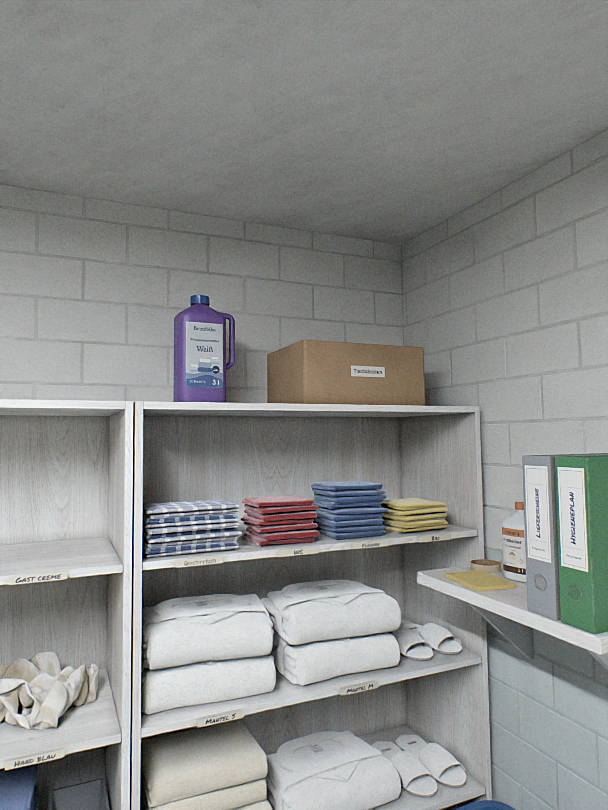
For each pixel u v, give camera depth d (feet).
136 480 4.180
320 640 5.045
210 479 5.742
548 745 4.825
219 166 4.944
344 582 5.718
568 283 4.717
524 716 5.075
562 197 4.787
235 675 4.519
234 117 4.191
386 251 6.930
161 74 3.687
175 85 3.804
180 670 4.447
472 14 3.192
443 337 6.232
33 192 5.345
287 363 5.372
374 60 3.573
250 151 4.691
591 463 3.436
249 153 4.724
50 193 5.406
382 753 5.812
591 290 4.512
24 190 5.314
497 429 5.445
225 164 4.909
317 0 3.077
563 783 4.678
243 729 5.102
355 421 6.470
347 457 6.397
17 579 3.805
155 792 4.283
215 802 4.428
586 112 4.177
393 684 6.448
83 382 5.419
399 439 6.696
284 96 3.940
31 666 4.568
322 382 5.077
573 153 4.692
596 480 3.444
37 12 3.141
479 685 5.391
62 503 5.169
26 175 5.072
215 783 4.450
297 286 6.407
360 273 6.757
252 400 6.099
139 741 4.071
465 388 5.881
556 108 4.121
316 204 5.774
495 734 5.402
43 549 4.707
